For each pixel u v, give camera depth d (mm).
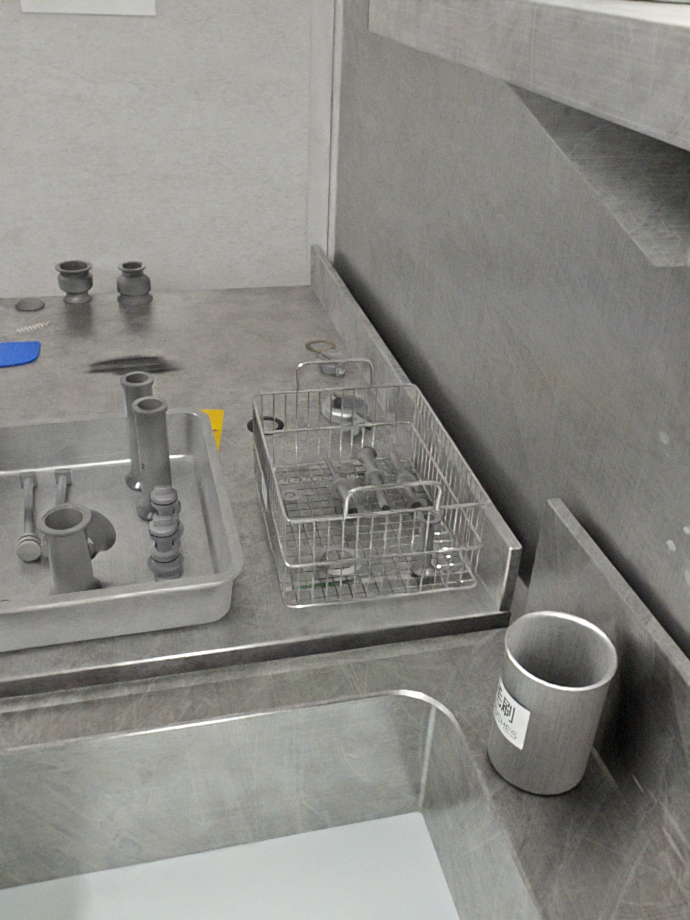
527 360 817
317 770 783
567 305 731
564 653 683
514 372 848
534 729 630
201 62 1451
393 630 825
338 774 793
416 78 1054
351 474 1049
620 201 531
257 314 1493
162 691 740
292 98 1515
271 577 878
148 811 757
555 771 648
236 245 1629
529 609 809
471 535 901
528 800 661
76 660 767
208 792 763
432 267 1057
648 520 638
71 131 1459
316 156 1572
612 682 668
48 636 770
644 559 648
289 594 856
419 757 808
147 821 764
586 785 675
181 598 782
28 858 752
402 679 764
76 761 704
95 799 733
